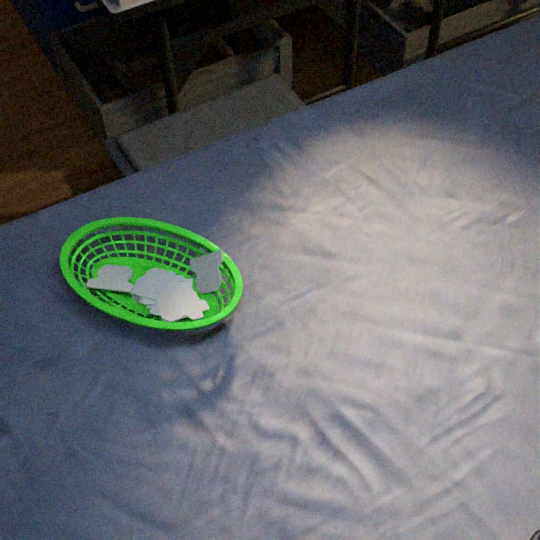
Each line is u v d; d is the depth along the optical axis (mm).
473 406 882
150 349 938
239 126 1651
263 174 1109
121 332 953
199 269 979
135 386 908
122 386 908
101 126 2227
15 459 857
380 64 2518
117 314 912
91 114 2305
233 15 2594
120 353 935
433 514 809
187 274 994
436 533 797
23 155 2360
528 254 1011
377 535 797
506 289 978
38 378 917
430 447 854
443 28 2380
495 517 806
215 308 962
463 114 1174
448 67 1241
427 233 1036
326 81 2533
